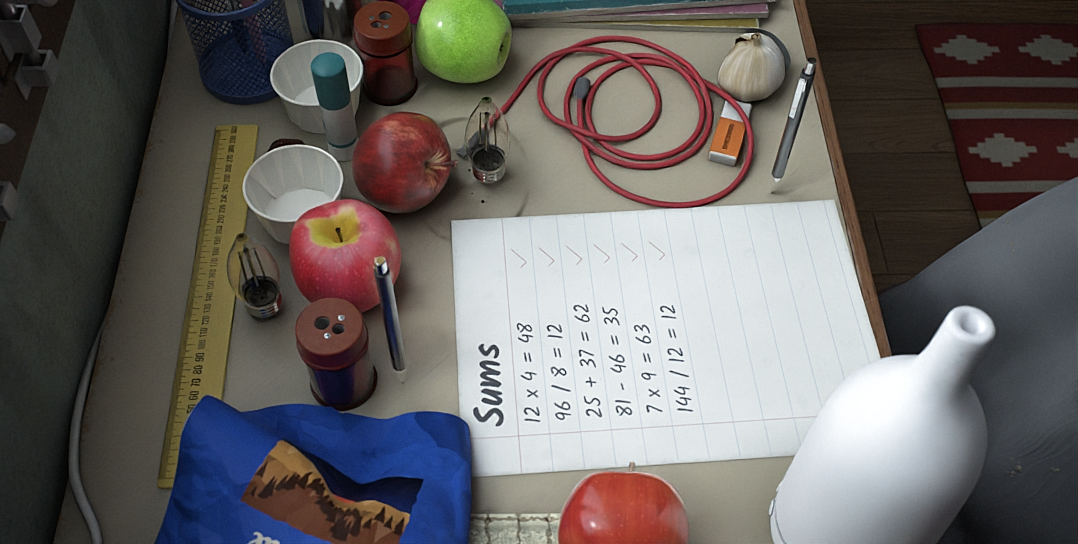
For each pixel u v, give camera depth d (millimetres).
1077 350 854
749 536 693
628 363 764
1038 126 1902
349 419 733
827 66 1986
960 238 1767
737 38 906
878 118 1915
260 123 887
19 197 668
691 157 873
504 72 924
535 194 849
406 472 682
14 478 657
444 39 858
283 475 634
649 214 838
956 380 525
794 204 845
